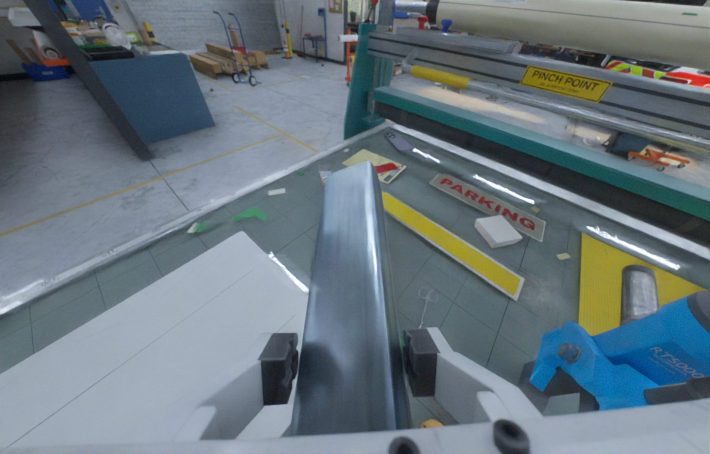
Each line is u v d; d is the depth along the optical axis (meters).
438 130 0.839
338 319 0.091
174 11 4.986
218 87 4.205
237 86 4.320
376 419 0.065
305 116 3.406
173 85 2.435
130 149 2.411
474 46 0.617
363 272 0.102
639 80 0.475
